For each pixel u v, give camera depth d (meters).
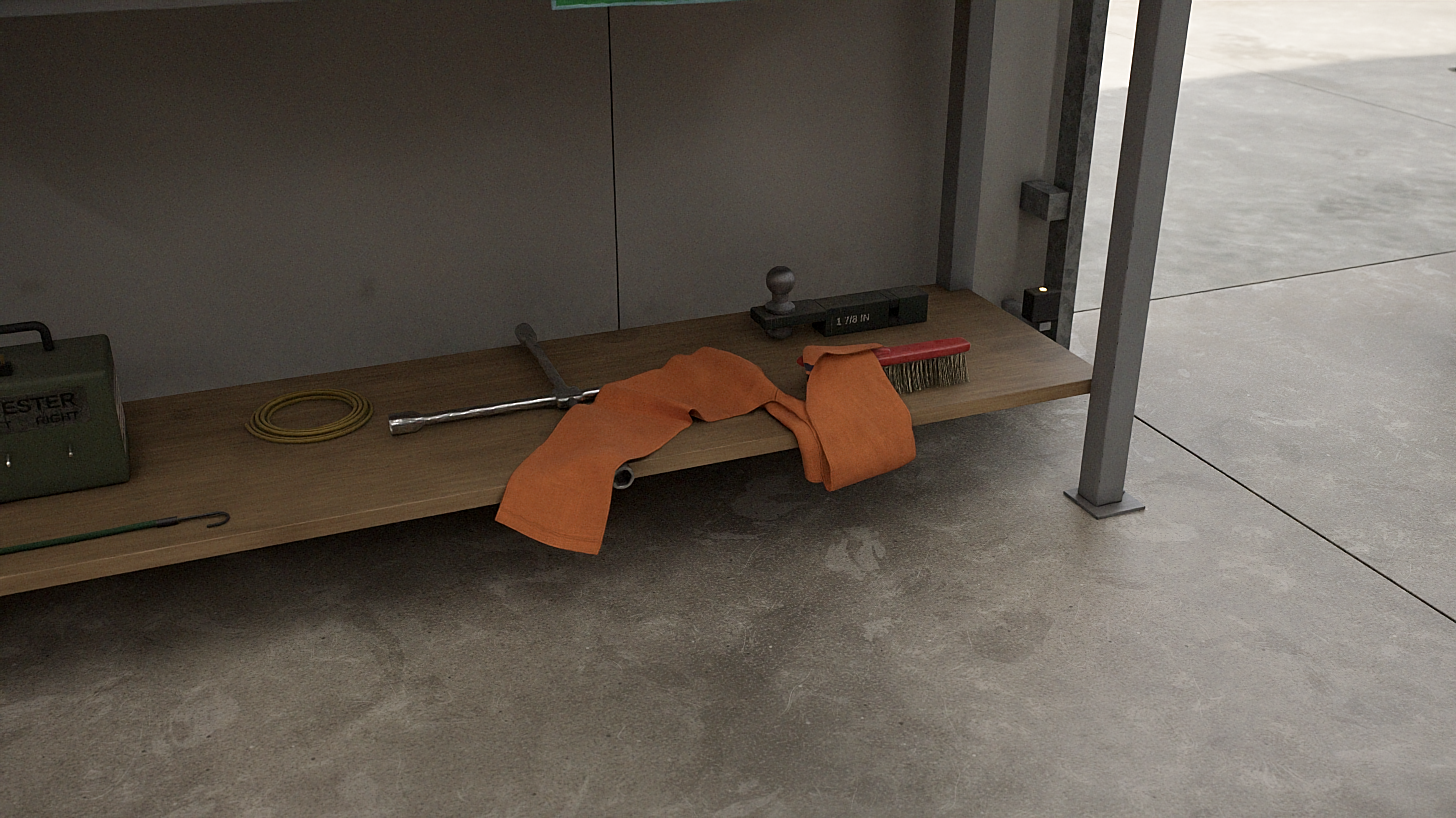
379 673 1.742
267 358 2.121
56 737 1.625
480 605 1.883
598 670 1.749
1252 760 1.596
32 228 1.921
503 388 2.051
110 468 1.758
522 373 2.102
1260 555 2.010
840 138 2.352
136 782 1.554
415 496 1.749
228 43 1.923
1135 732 1.641
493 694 1.703
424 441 1.890
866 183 2.407
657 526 2.079
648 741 1.623
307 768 1.577
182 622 1.843
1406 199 3.660
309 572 1.958
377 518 1.725
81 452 1.736
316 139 2.020
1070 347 2.723
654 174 2.247
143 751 1.603
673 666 1.758
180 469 1.813
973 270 2.439
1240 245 3.305
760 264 2.389
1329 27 6.051
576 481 1.800
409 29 2.009
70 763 1.583
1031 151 2.513
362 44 1.992
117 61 1.879
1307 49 5.582
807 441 1.913
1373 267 3.164
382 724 1.650
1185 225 3.446
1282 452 2.311
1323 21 6.192
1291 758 1.600
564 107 2.145
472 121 2.098
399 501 1.737
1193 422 2.415
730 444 1.886
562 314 2.283
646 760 1.592
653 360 2.149
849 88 2.321
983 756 1.601
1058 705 1.688
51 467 1.729
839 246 2.436
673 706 1.683
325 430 1.896
